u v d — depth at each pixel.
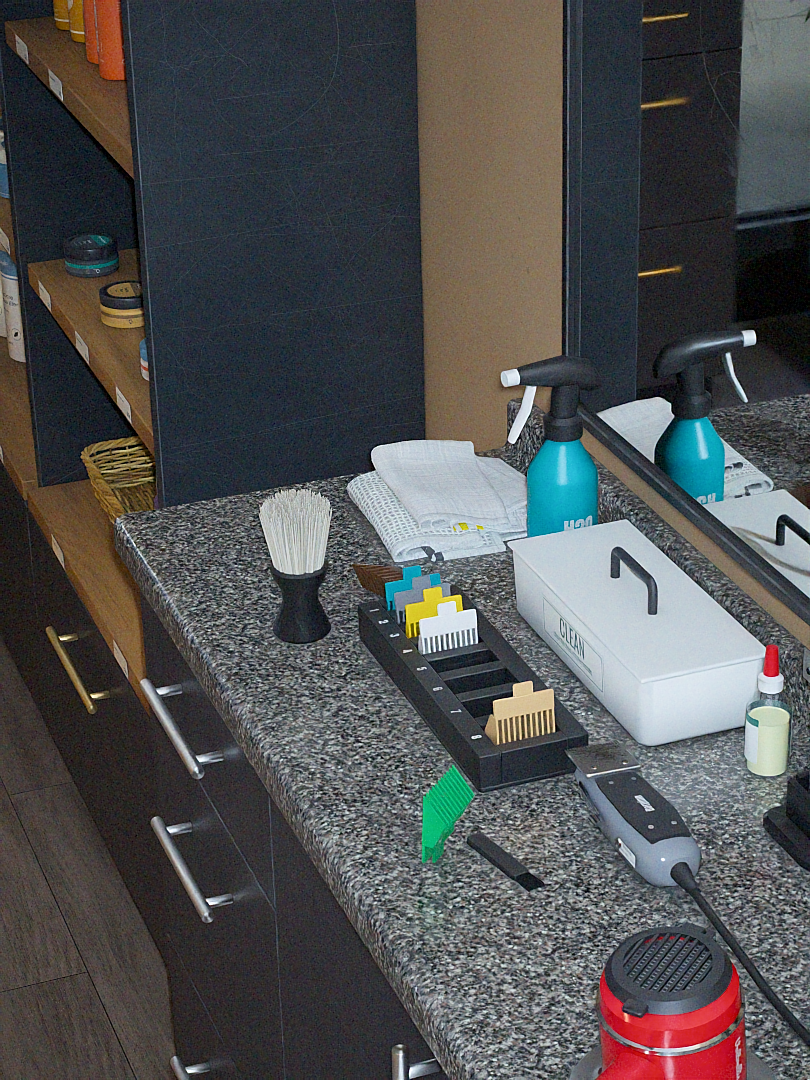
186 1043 2.548
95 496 3.303
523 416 2.114
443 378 2.660
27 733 3.662
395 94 2.566
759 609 2.027
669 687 1.908
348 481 2.390
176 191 2.523
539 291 2.362
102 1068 2.953
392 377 2.698
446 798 1.768
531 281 2.377
